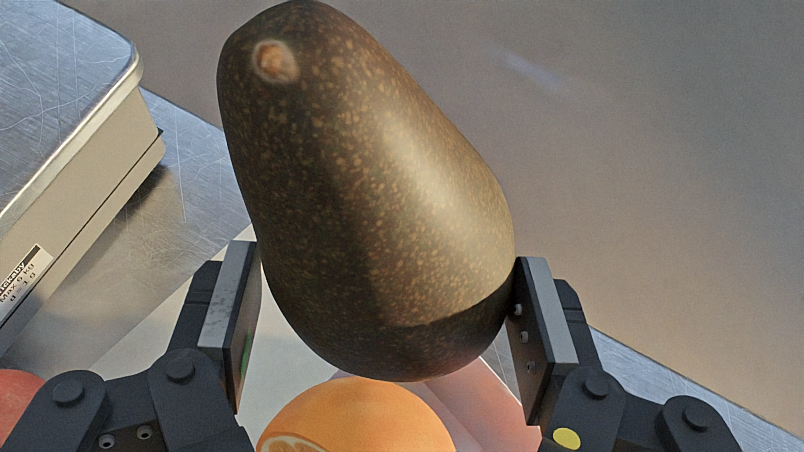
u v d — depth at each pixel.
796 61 1.708
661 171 1.524
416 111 0.116
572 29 1.660
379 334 0.133
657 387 0.387
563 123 1.545
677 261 1.437
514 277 0.160
